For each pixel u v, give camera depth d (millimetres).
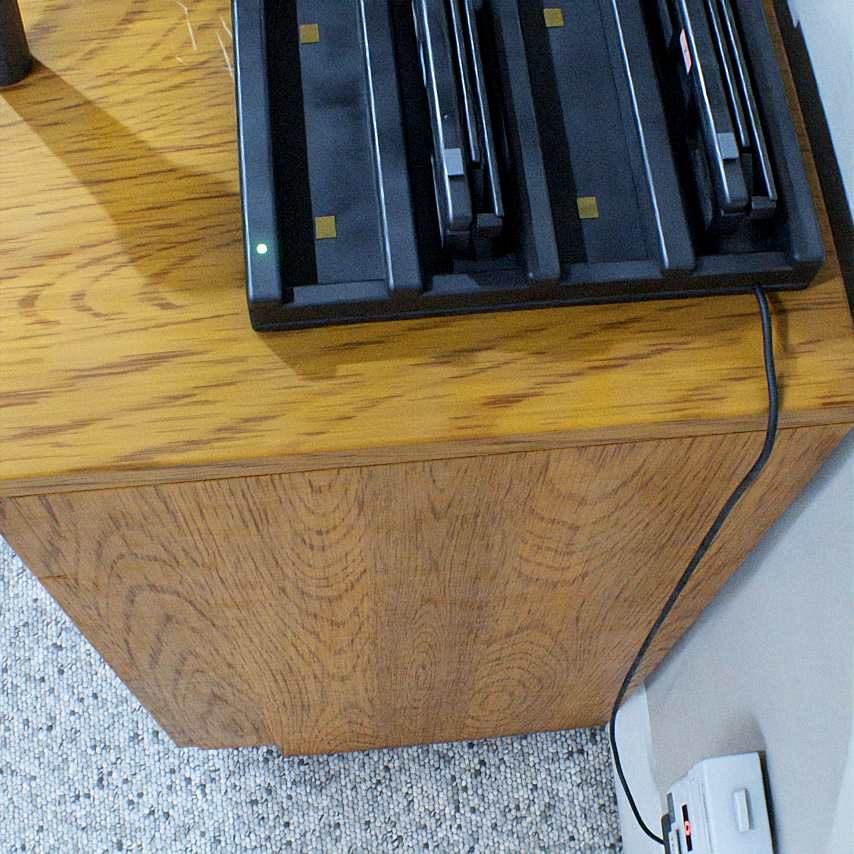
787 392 615
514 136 616
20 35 630
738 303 628
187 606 806
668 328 623
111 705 1357
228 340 615
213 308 619
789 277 616
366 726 1226
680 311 626
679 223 604
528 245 598
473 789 1343
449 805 1337
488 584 827
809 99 702
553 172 638
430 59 601
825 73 674
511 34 633
